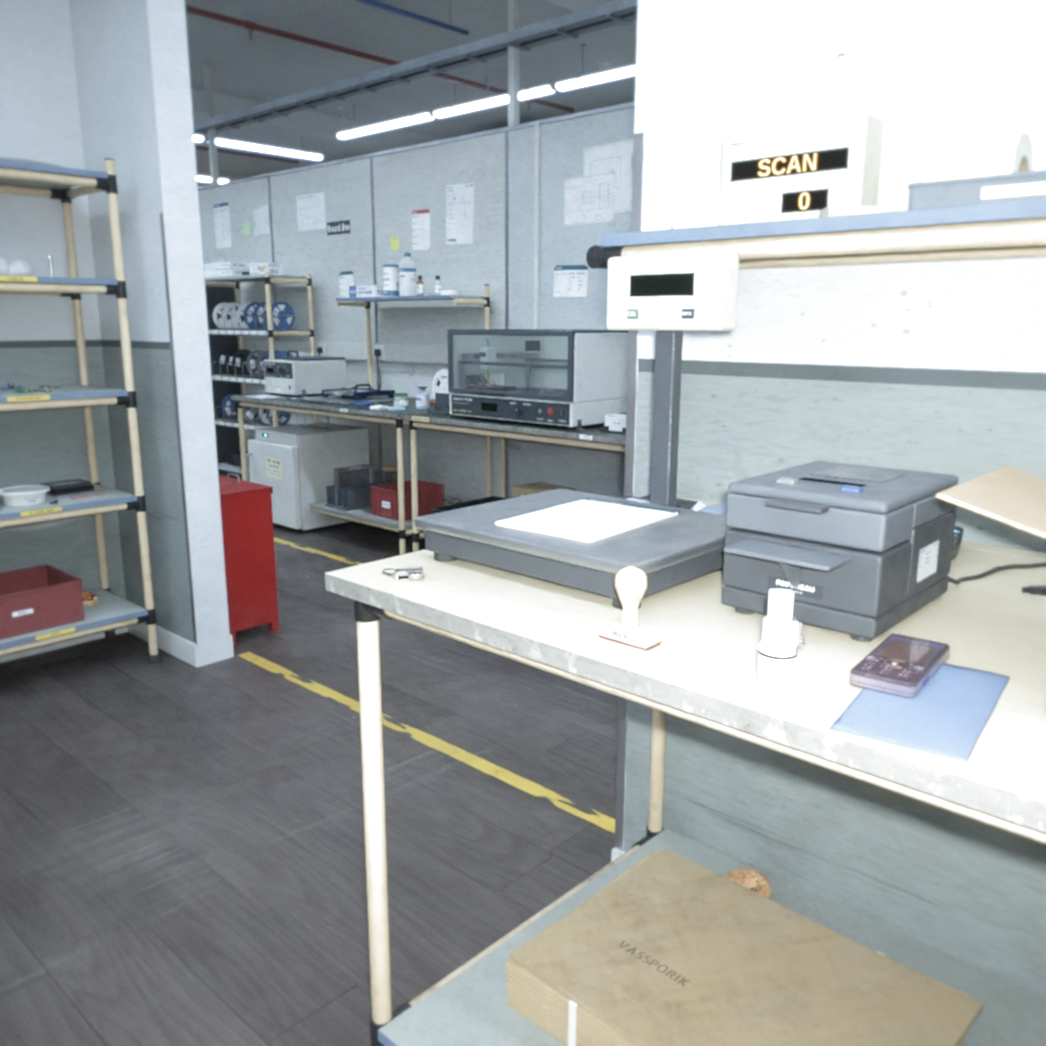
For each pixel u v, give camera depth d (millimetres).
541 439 3680
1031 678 812
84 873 1966
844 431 1445
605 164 4068
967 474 1328
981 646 892
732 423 1579
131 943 1745
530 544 1063
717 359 1580
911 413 1369
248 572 3380
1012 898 1380
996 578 1129
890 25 1305
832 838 1573
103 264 3164
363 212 5262
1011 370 1268
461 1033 1266
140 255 2967
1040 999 1332
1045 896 1347
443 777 2384
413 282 4777
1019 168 1072
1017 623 960
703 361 1599
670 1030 1166
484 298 4597
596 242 4169
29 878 1948
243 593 3378
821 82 1384
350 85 5126
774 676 760
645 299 1248
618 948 1318
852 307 1405
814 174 1262
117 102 2911
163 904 1862
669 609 1004
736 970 1274
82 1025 1542
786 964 1286
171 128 2800
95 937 1762
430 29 5493
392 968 1680
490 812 2214
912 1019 1185
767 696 769
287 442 5072
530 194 4391
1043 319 1231
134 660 3200
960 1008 1205
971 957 1438
